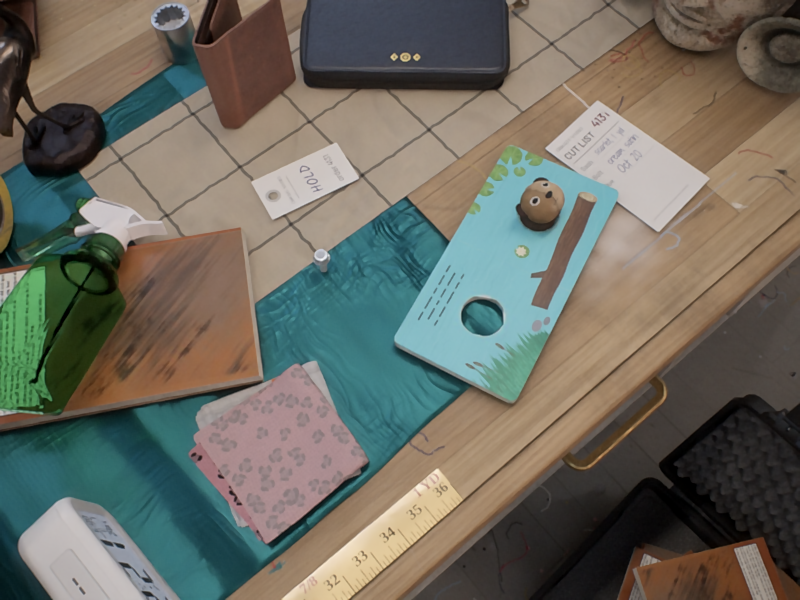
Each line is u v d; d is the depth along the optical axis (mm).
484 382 599
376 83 722
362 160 700
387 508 572
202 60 637
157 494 579
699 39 722
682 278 645
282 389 598
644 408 751
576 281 646
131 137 716
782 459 1133
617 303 637
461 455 587
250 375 595
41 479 585
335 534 565
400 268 654
